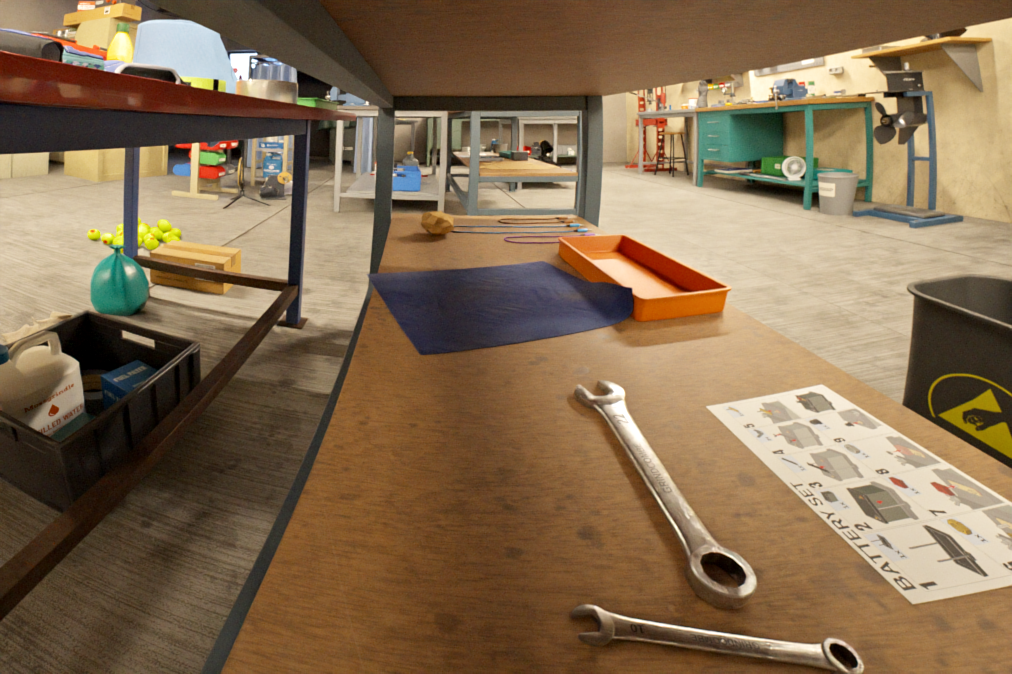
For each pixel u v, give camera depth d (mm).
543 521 142
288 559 136
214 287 1428
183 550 324
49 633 159
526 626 71
